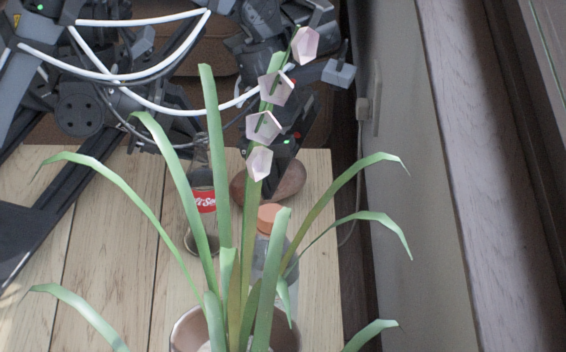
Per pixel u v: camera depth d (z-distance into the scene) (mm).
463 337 1287
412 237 1709
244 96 1508
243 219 1064
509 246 1126
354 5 2737
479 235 1137
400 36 1877
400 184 1855
